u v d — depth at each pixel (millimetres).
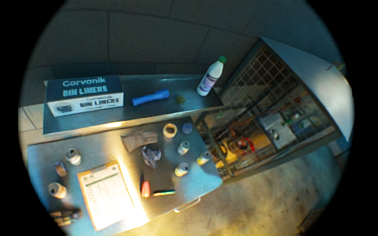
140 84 678
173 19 509
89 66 527
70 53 452
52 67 458
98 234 632
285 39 868
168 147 1041
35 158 693
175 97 701
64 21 360
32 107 542
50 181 672
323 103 549
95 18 399
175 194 882
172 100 694
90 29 420
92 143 871
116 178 812
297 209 2111
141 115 588
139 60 604
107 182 783
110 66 569
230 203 1824
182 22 533
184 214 1573
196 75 837
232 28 646
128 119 558
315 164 2935
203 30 600
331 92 728
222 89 1060
